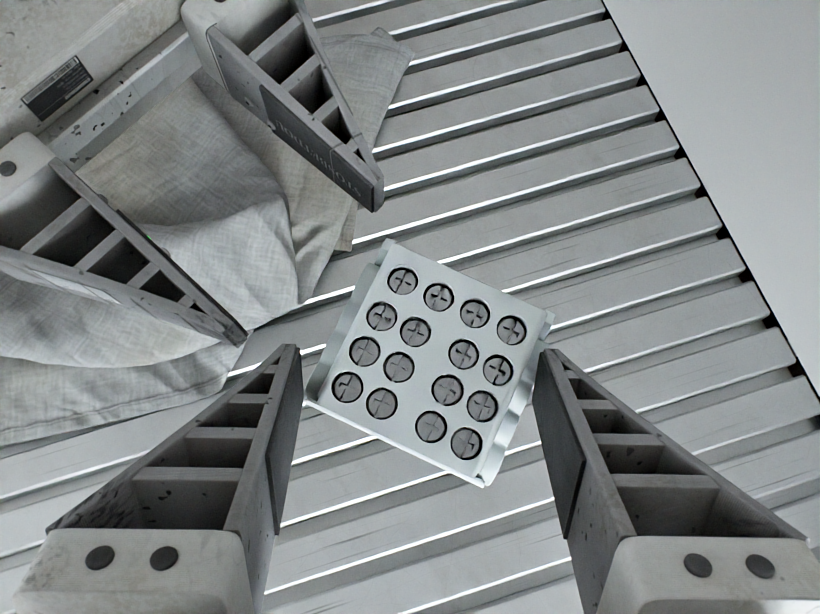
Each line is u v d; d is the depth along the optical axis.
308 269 0.401
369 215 0.425
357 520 0.359
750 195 0.378
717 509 0.125
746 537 0.111
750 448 0.375
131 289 0.163
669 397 0.375
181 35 0.192
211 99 0.462
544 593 0.342
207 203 0.418
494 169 0.435
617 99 0.448
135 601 0.100
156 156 0.436
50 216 0.182
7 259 0.163
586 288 0.401
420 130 0.447
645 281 0.401
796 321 0.371
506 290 0.403
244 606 0.114
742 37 0.346
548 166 0.432
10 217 0.171
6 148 0.168
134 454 0.377
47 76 0.171
